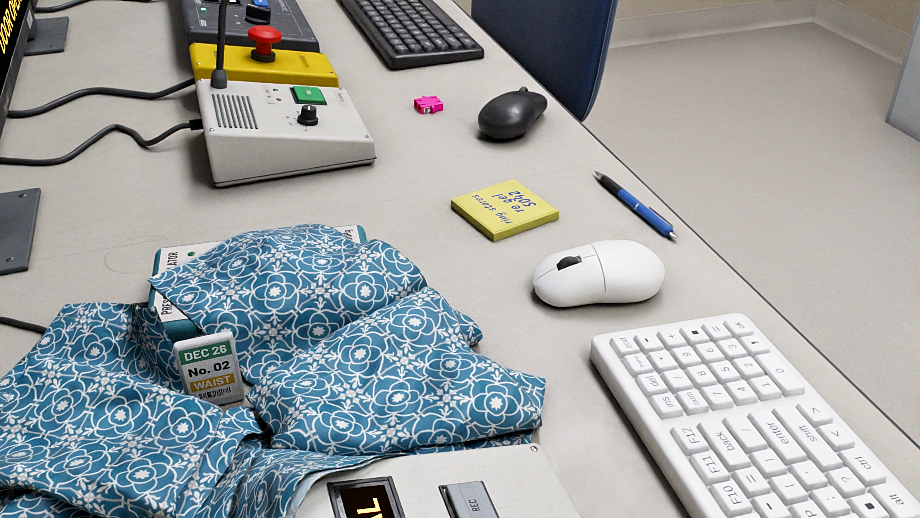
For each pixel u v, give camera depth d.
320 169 0.893
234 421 0.571
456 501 0.474
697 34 3.362
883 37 3.176
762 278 1.997
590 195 0.857
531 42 1.291
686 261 0.759
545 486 0.505
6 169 0.912
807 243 2.120
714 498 0.515
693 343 0.635
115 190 0.872
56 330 0.671
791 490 0.515
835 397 0.614
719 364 0.611
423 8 1.287
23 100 1.064
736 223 2.200
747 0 3.363
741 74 3.030
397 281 0.655
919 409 1.635
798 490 0.515
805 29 3.415
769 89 2.917
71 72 1.139
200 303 0.628
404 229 0.806
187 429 0.556
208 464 0.541
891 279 1.990
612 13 1.137
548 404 0.610
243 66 1.015
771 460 0.535
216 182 0.864
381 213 0.831
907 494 0.524
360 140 0.891
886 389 1.682
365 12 1.269
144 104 1.051
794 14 3.468
